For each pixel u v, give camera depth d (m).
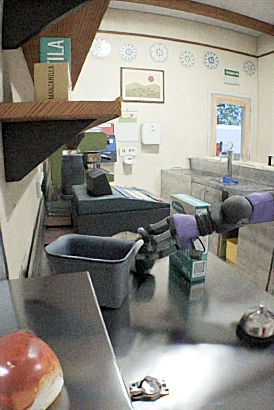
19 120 0.467
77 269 0.597
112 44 3.269
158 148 3.813
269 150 4.067
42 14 0.450
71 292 0.384
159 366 0.428
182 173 3.469
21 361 0.182
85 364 0.246
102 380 0.226
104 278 0.583
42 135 0.511
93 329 0.302
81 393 0.210
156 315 0.579
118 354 0.459
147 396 0.357
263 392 0.350
